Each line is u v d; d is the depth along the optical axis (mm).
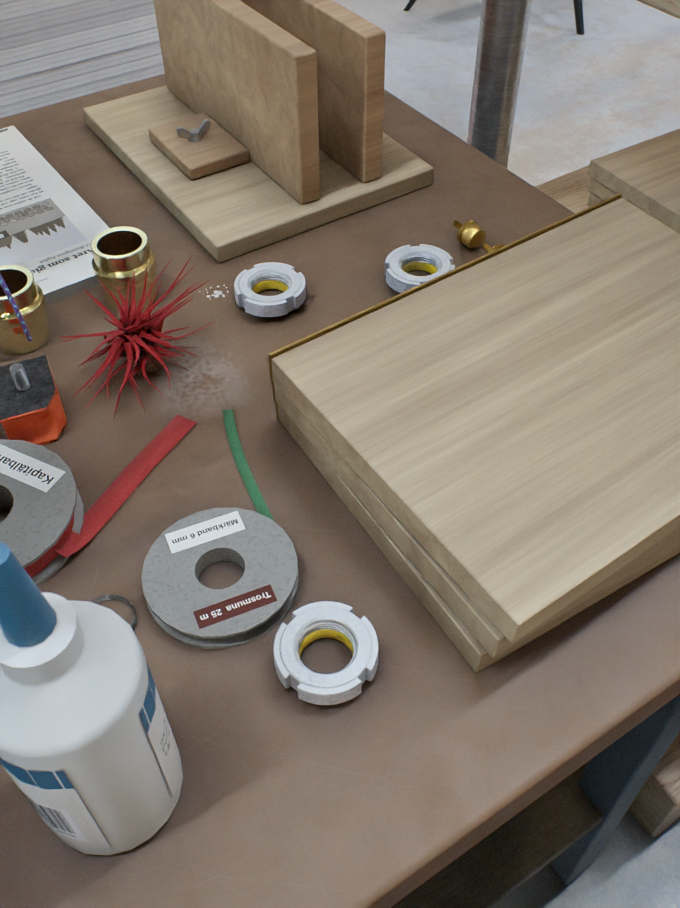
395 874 353
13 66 1948
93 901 346
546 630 425
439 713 399
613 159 947
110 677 290
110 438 519
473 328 490
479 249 648
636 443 437
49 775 292
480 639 400
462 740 390
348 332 486
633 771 803
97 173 726
